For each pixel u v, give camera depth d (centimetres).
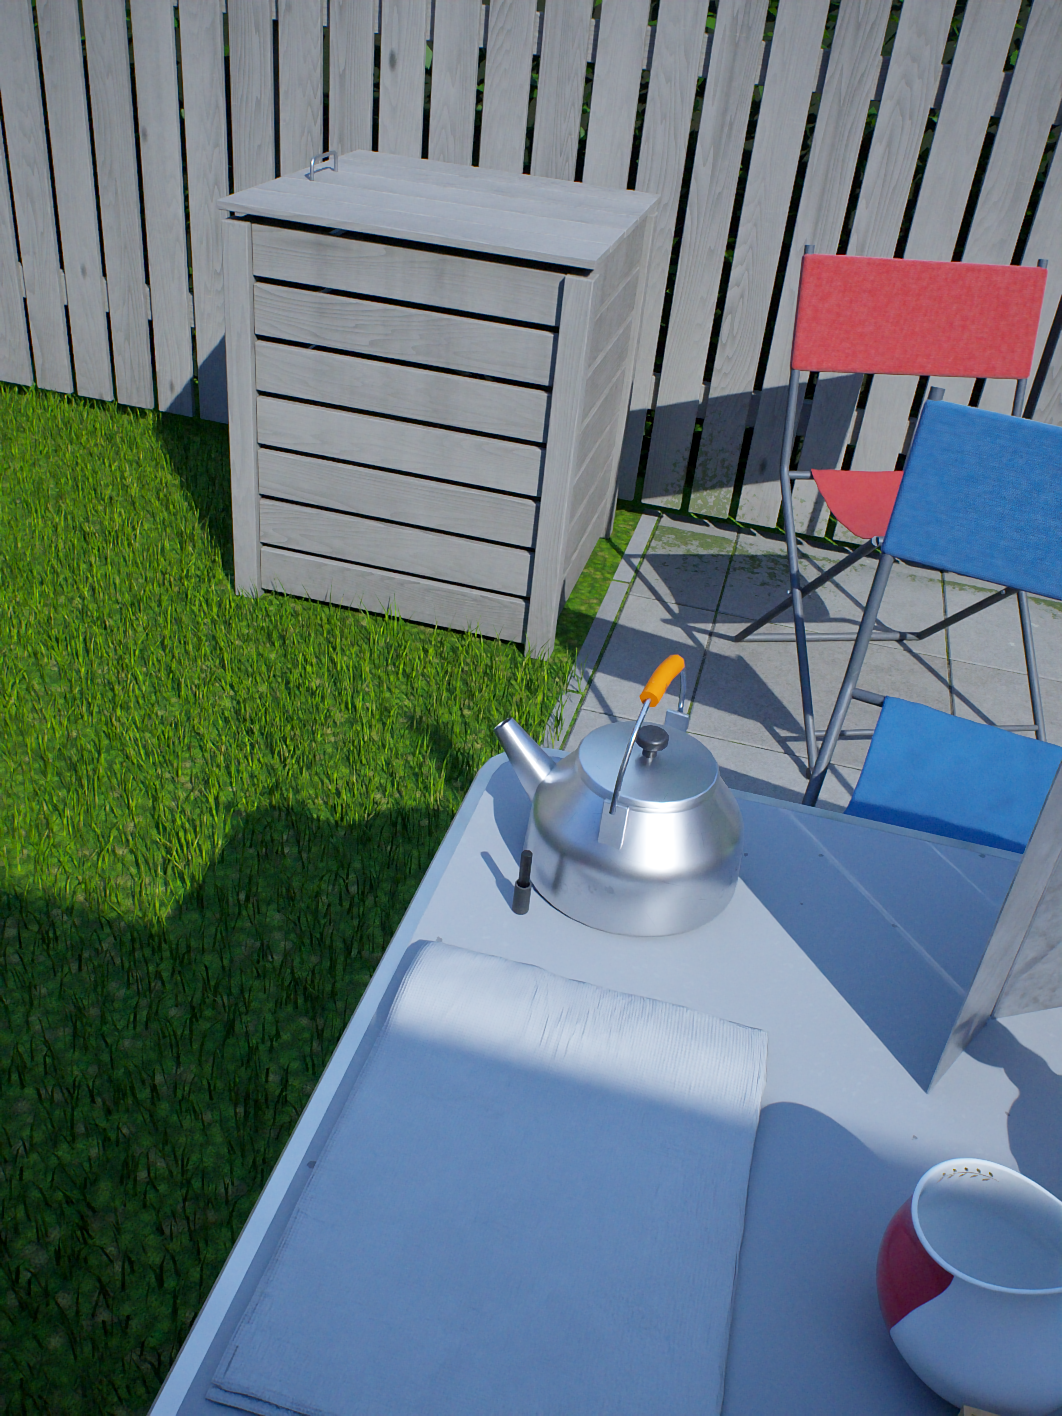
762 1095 67.5
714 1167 64.0
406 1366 53.6
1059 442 145.3
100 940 165.1
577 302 205.2
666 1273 58.7
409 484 231.9
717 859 78.0
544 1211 60.8
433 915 78.8
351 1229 58.9
